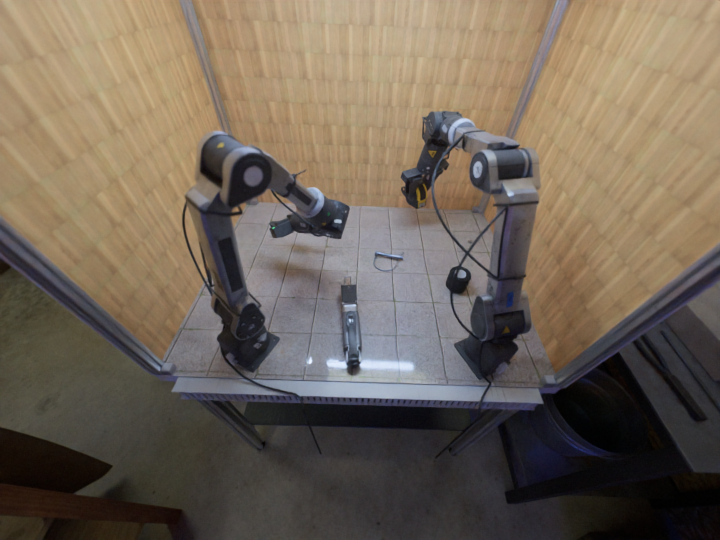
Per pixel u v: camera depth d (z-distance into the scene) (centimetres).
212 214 37.1
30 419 119.5
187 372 58.8
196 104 69.5
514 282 49.9
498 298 50.8
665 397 54.4
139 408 123.7
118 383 130.7
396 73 72.4
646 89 43.2
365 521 100.5
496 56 69.4
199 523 98.9
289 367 60.1
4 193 33.2
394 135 83.7
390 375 59.6
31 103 35.5
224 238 41.1
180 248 65.3
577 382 109.5
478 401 56.8
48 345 142.4
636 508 105.2
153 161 56.1
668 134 39.8
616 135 48.1
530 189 45.0
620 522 102.4
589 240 53.1
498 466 113.0
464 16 64.2
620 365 61.6
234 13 64.6
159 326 59.4
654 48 42.2
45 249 37.6
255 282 75.9
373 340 65.1
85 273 43.2
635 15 45.4
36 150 36.2
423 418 103.0
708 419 51.9
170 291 62.4
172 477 107.5
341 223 58.8
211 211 36.8
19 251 33.2
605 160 50.1
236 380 58.2
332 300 72.6
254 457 112.6
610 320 48.0
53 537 82.8
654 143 41.7
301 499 104.2
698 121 36.2
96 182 44.4
